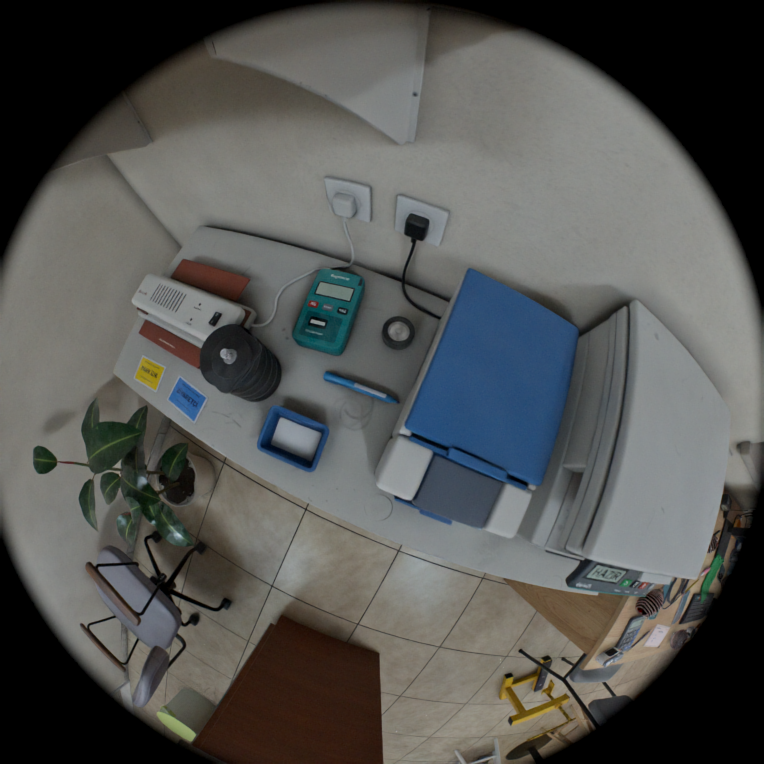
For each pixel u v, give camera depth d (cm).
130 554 105.5
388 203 39.4
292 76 7.6
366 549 114.5
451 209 35.4
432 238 42.4
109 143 20.7
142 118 22.4
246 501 117.7
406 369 54.3
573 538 24.7
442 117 21.1
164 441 121.9
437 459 39.4
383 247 51.5
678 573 18.8
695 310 21.3
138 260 68.7
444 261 47.9
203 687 91.6
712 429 22.8
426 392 32.7
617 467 22.8
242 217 56.5
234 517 116.1
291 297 57.0
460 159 26.3
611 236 23.9
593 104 10.0
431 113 21.0
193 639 100.6
